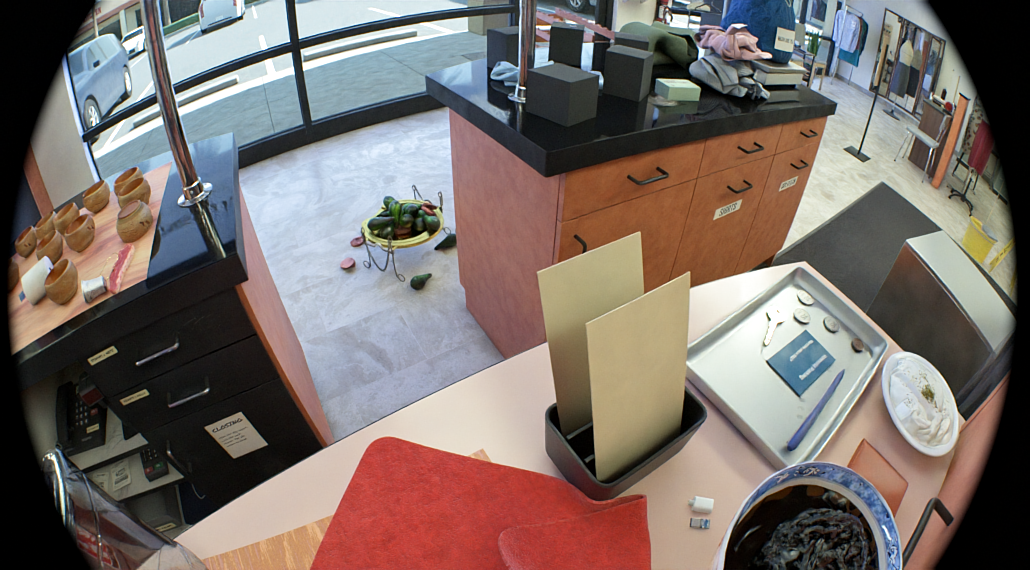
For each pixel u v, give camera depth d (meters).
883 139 3.975
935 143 2.893
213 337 0.668
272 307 1.026
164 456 0.730
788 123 1.292
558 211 0.987
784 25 1.226
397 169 2.619
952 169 3.883
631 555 0.282
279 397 0.834
